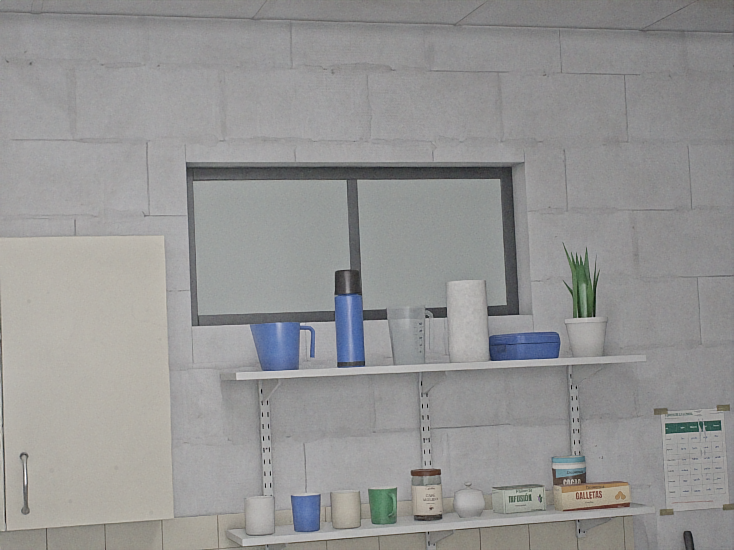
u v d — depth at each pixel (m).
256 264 3.902
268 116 3.830
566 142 4.076
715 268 4.183
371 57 3.928
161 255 3.394
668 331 4.123
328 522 3.760
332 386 3.821
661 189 4.153
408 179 4.047
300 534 3.519
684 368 4.128
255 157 3.811
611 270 4.086
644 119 4.156
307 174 3.952
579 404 4.025
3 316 3.278
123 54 3.731
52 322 3.309
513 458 3.954
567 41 4.104
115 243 3.365
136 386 3.353
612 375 4.061
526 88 4.054
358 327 3.695
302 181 3.959
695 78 4.213
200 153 3.769
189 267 3.738
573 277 3.906
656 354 4.105
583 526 3.956
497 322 3.973
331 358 3.826
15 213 3.620
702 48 4.229
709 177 4.202
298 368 3.644
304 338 3.811
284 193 3.941
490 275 4.097
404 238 4.031
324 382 3.816
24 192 3.630
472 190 4.102
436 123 3.967
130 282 3.368
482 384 3.945
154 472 3.349
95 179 3.685
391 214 4.026
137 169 3.718
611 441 4.043
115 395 3.337
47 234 3.638
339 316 3.699
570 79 4.096
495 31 4.041
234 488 3.724
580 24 4.063
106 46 3.720
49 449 3.284
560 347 4.020
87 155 3.684
